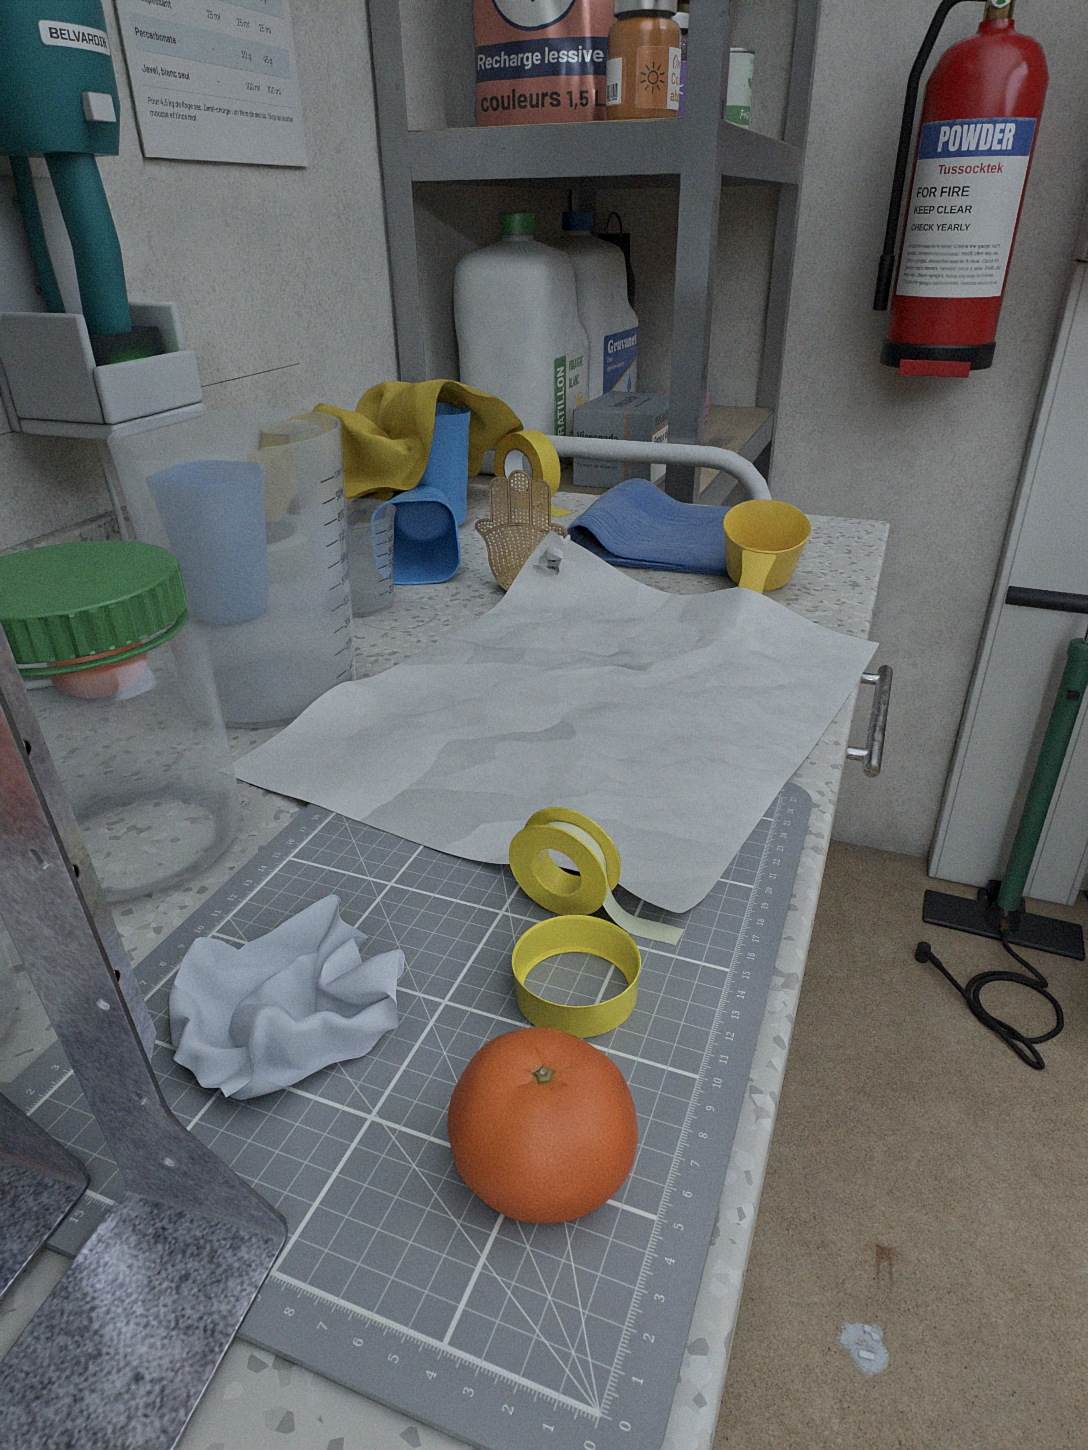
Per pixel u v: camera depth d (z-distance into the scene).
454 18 1.045
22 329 0.571
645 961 0.336
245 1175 0.263
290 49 0.798
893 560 1.563
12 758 0.173
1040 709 1.524
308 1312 0.230
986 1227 1.150
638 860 0.387
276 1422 0.212
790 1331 1.046
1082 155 1.231
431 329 1.113
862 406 1.470
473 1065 0.256
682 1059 0.297
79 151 0.540
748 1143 0.274
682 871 0.380
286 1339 0.224
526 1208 0.234
